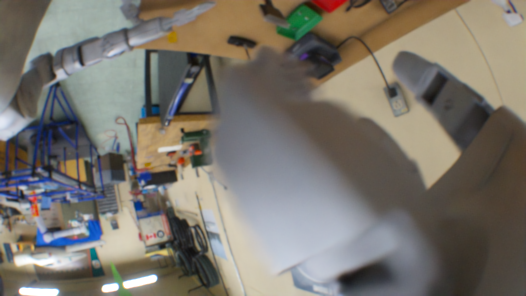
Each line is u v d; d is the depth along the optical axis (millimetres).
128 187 4215
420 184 76
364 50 548
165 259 3781
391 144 96
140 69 1515
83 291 2427
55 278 2056
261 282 1300
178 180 2915
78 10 619
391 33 449
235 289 1748
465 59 271
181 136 1365
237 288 1699
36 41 550
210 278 1958
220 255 1904
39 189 1153
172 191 3488
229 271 1783
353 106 652
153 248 3368
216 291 2359
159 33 262
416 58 72
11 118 85
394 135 535
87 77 1250
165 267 3703
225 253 1778
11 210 971
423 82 70
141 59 1392
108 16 816
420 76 71
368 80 585
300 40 525
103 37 236
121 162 3730
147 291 3014
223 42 480
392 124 537
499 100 189
